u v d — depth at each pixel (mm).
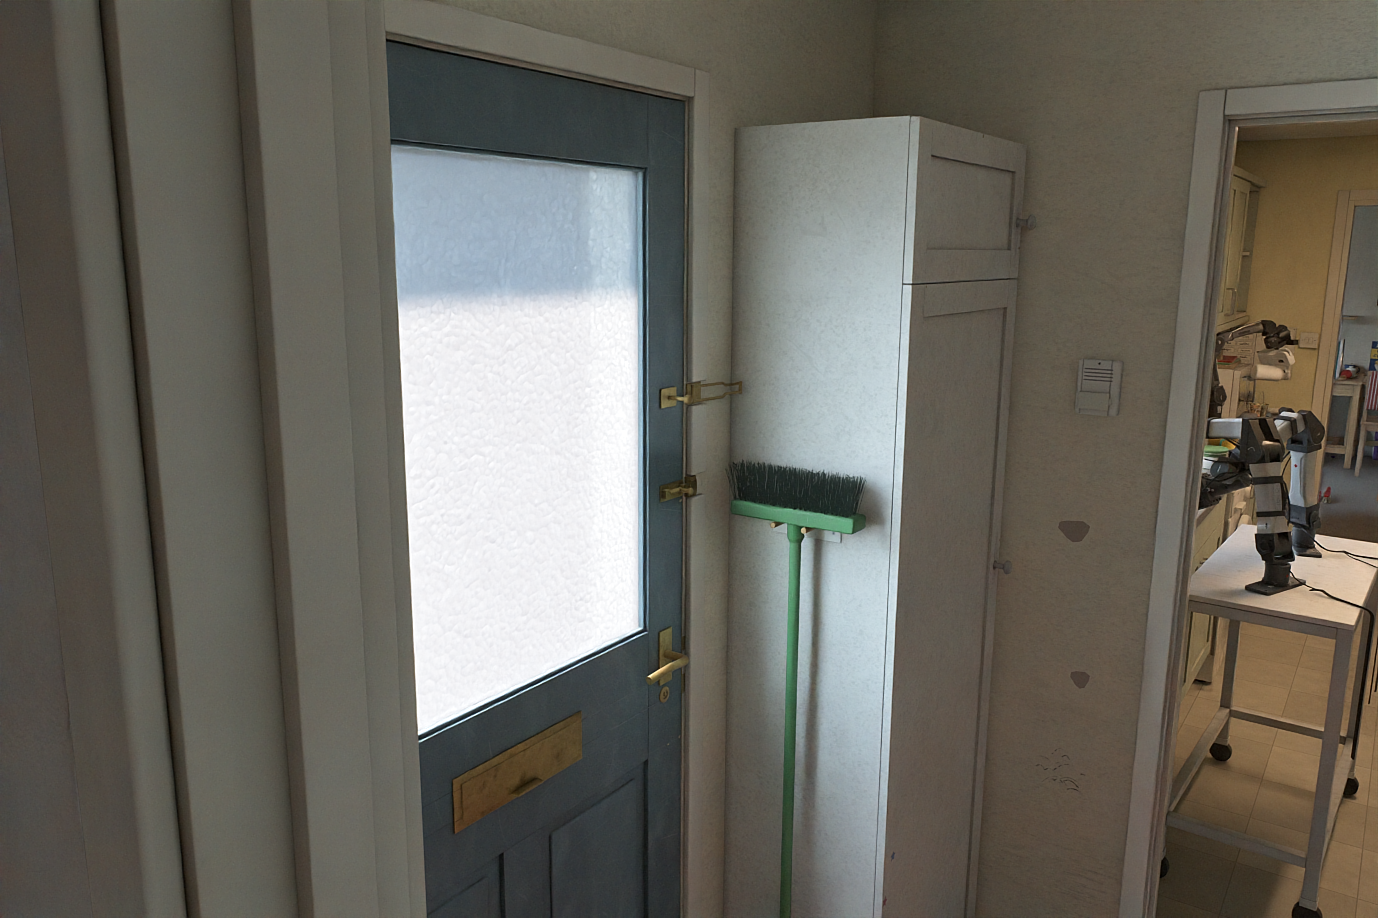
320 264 397
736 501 2056
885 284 1885
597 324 1775
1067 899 2520
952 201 1990
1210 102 2072
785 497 1995
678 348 1946
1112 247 2233
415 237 1435
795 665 2063
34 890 490
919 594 2088
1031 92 2278
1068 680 2435
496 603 1652
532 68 1554
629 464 1895
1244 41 2037
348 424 416
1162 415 2228
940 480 2110
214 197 372
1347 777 3226
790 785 2112
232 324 383
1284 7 1991
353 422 432
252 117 371
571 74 1624
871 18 2428
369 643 452
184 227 364
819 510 1974
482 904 1687
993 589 2458
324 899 434
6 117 357
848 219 1906
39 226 355
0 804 498
